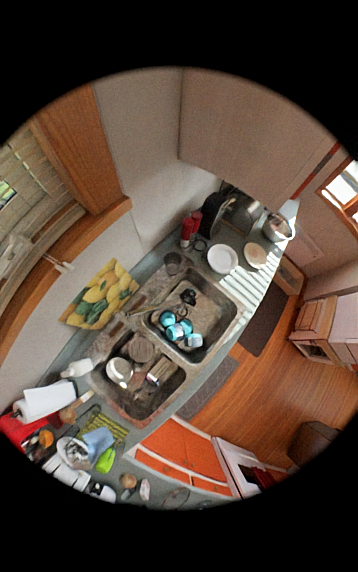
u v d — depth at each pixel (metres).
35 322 0.262
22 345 0.246
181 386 0.513
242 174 0.222
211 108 0.130
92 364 0.521
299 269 1.557
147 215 0.394
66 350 0.467
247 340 1.353
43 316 0.281
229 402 1.168
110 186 0.206
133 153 0.195
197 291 0.803
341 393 1.049
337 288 0.904
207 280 0.650
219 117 0.141
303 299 1.407
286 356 1.301
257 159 0.173
